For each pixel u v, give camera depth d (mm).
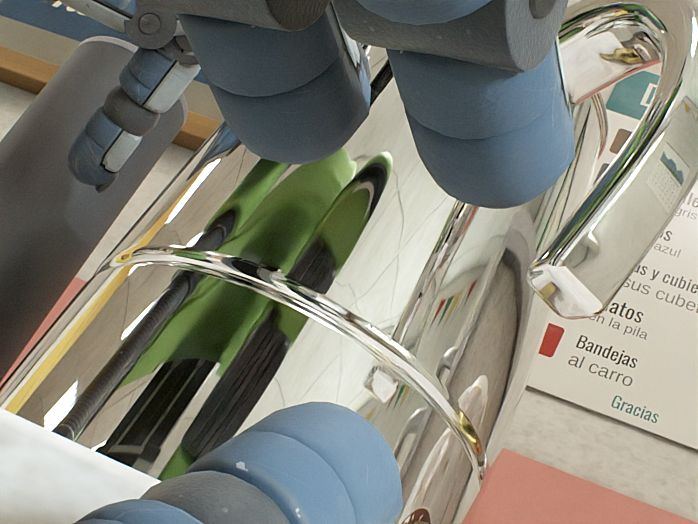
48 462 173
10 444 175
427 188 279
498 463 835
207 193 280
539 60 117
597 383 870
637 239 249
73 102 472
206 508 120
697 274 917
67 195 457
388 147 282
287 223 268
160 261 271
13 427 176
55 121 467
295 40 129
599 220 245
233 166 284
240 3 121
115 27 408
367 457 137
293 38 128
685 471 833
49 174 456
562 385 870
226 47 128
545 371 876
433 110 122
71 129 466
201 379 245
